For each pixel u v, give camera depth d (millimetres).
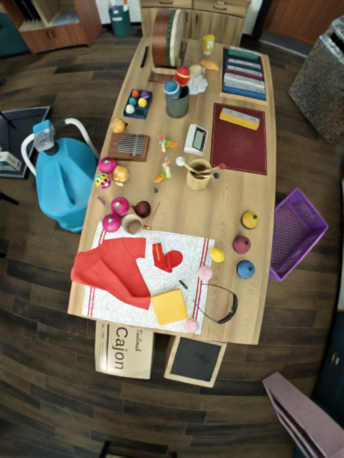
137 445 1548
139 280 984
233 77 1101
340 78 1296
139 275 988
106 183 1009
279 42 2207
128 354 1234
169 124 1114
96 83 2150
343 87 1330
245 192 1049
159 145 1094
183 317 919
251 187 1053
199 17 1762
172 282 982
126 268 993
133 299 953
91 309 967
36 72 2240
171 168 1073
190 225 1027
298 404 1084
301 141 2005
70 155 1302
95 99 2110
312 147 1995
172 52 951
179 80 924
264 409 1596
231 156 1076
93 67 2199
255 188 1052
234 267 994
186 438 1562
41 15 1694
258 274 986
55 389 1652
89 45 2235
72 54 2266
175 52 996
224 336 944
